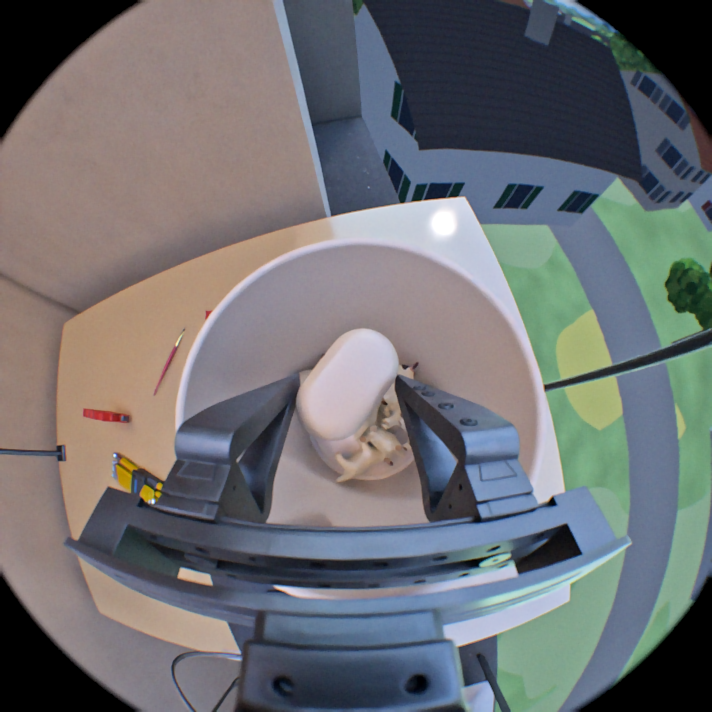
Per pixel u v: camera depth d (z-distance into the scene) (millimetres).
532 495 60
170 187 504
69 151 267
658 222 4529
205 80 292
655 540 4042
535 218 8504
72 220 434
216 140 433
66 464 555
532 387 181
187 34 185
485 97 6627
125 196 465
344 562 51
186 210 593
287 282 247
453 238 627
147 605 437
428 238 632
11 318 455
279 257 218
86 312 687
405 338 399
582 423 8206
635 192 4818
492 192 9198
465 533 54
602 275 7138
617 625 3240
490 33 4265
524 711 2647
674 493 4129
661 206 4188
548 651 4460
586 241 7246
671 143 2647
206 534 51
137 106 276
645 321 5953
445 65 6261
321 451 525
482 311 215
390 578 63
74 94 161
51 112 153
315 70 1523
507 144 7536
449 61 6047
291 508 279
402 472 487
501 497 61
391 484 445
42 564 323
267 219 723
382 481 483
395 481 454
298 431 480
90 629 338
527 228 8938
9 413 413
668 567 3021
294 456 411
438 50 5809
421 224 644
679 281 4465
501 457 71
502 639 6101
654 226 4725
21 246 377
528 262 9506
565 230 7778
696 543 2467
